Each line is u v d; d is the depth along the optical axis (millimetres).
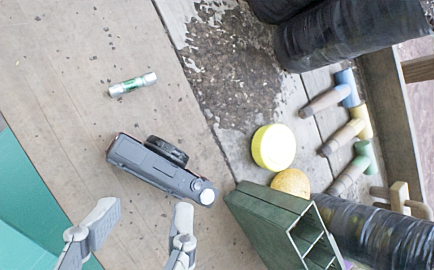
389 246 230
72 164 220
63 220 717
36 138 205
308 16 266
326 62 286
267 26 330
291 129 356
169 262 94
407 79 777
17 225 656
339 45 247
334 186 390
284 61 325
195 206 282
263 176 331
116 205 138
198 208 284
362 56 430
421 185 447
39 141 206
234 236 310
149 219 256
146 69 252
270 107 333
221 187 299
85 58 223
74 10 217
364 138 419
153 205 258
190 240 108
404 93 399
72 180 220
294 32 286
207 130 286
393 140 455
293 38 290
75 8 217
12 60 194
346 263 390
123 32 239
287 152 312
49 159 210
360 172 405
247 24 311
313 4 271
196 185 207
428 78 721
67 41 215
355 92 388
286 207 218
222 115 296
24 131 200
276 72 335
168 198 266
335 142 377
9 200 647
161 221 263
